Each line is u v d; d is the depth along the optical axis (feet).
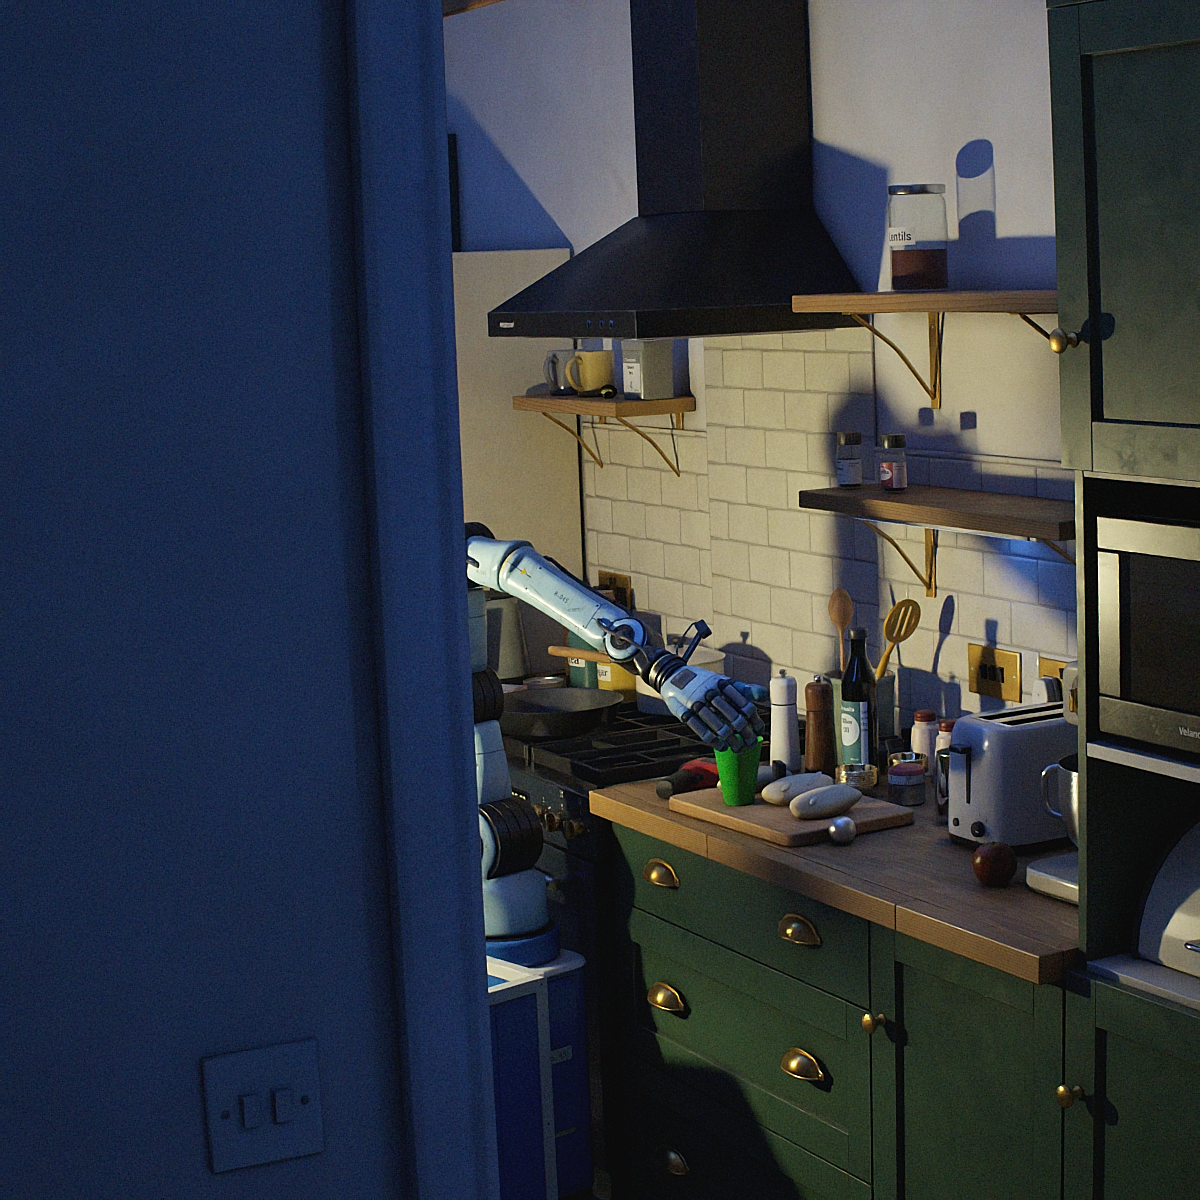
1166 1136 9.383
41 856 5.103
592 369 16.400
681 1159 13.073
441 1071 5.545
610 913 13.606
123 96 5.025
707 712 11.754
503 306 14.881
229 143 5.152
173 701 5.217
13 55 4.899
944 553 13.556
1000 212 12.812
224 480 5.225
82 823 5.141
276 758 5.347
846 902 11.091
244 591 5.273
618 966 13.560
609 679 15.841
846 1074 11.534
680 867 12.784
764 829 12.029
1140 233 9.033
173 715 5.220
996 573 13.133
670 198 14.388
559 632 17.543
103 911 5.182
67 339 5.022
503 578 12.802
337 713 5.408
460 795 5.522
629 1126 13.638
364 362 5.325
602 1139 13.711
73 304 5.021
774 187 14.272
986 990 10.374
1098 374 9.352
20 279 4.959
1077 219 9.316
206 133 5.124
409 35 5.263
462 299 16.912
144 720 5.189
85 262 5.024
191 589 5.213
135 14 5.018
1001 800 11.445
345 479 5.363
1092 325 9.330
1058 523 11.504
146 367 5.114
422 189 5.334
